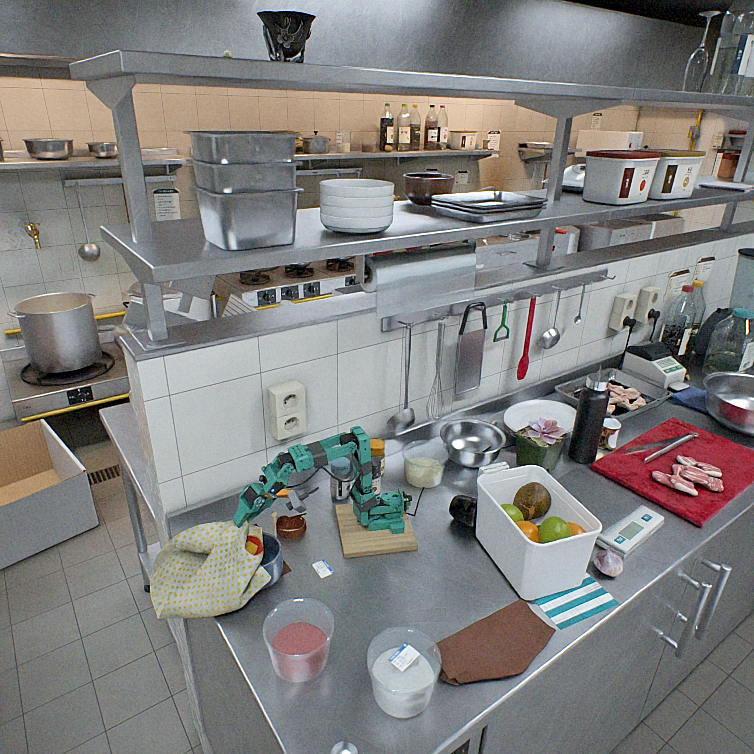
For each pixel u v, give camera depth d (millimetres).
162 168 3324
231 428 1241
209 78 863
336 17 2752
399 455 1554
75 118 2987
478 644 999
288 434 1287
